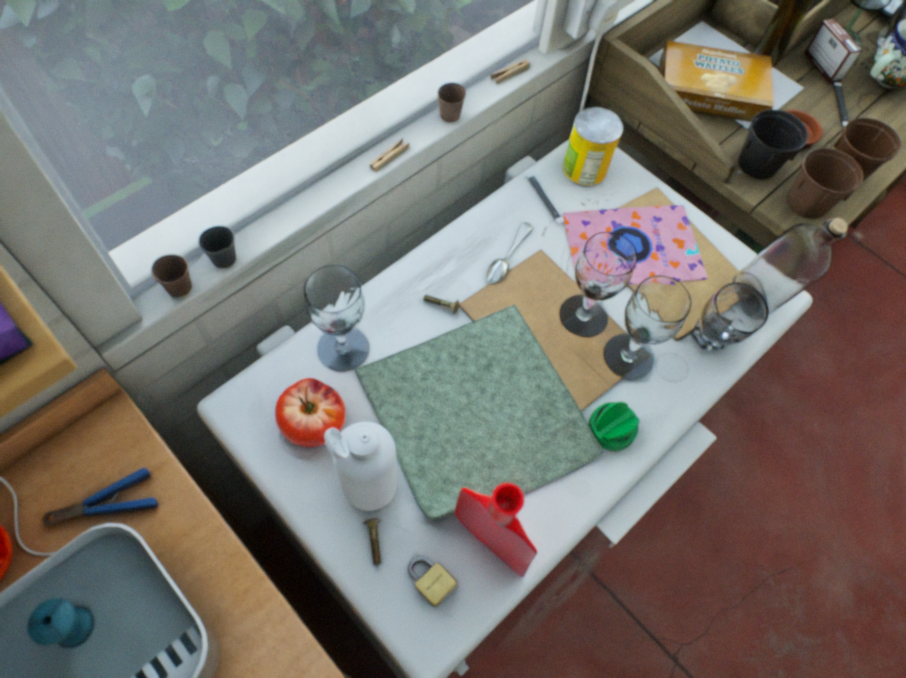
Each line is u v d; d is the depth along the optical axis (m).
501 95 1.121
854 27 1.378
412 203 1.148
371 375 0.975
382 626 0.828
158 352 0.943
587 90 1.197
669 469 0.955
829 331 2.055
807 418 1.918
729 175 1.157
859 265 2.175
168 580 0.704
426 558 0.859
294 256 1.013
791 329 2.052
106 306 0.836
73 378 0.859
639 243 1.105
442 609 0.839
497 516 0.692
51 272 0.742
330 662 0.780
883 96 1.289
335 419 0.898
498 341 1.006
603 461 0.938
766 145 1.102
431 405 0.958
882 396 1.962
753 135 1.115
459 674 1.461
